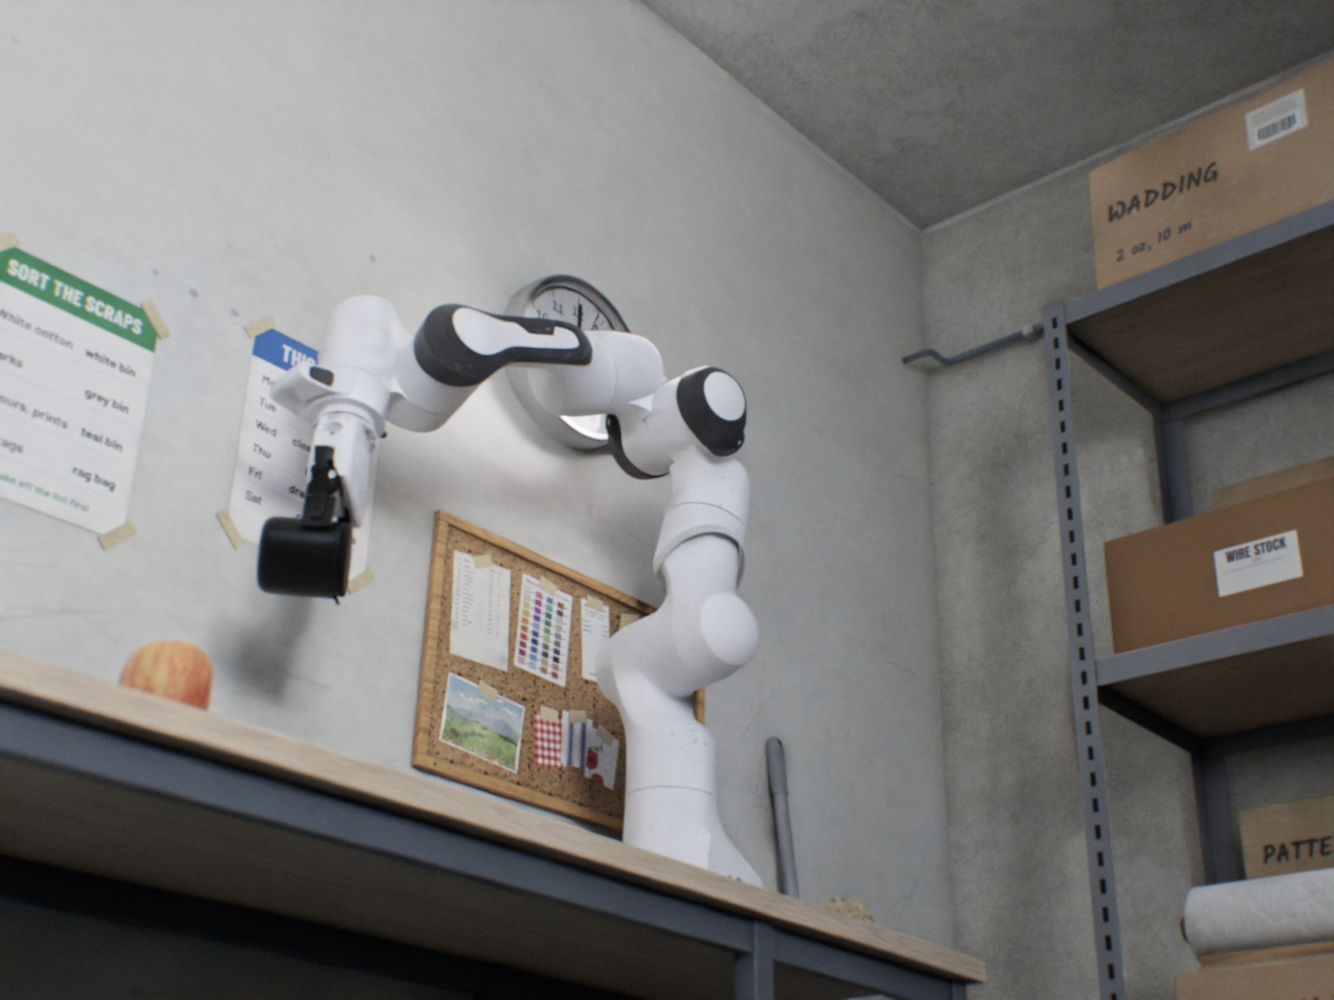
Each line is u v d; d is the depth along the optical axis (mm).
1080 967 2900
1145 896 2868
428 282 2507
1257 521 2522
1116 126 3392
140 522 2027
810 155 3450
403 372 2057
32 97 2081
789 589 2987
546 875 1719
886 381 3437
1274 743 2770
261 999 1979
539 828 1694
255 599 2120
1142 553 2630
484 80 2732
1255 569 2498
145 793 1427
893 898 2971
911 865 3039
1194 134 2828
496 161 2699
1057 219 3484
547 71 2863
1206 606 2530
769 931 1949
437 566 2345
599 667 2254
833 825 2897
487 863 1665
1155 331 2900
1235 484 2885
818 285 3338
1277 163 2699
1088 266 3391
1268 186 2697
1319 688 2630
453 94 2665
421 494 2380
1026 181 3551
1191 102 3326
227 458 2147
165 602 2023
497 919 1979
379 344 2045
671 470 2342
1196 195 2783
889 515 3307
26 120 2065
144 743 1420
